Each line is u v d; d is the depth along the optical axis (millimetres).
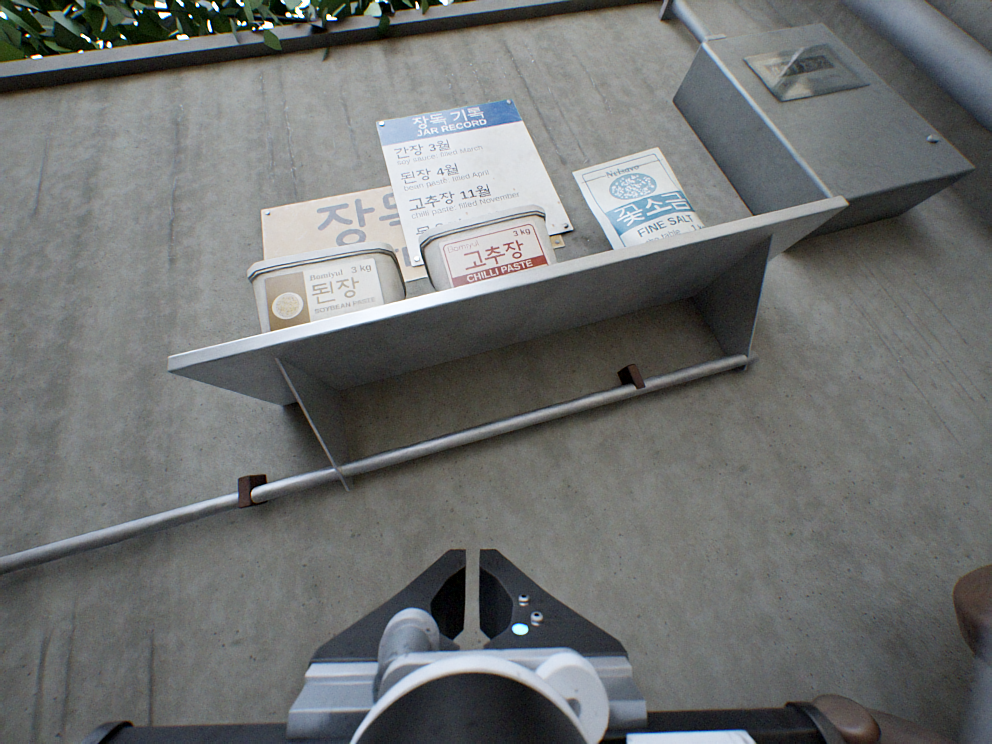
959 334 641
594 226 708
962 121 741
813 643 464
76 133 760
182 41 839
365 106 818
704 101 769
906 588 490
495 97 843
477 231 475
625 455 545
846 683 449
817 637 466
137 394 558
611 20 975
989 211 737
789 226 467
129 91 814
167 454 526
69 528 487
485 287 397
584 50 921
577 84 869
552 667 71
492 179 738
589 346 611
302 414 554
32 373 565
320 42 882
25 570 468
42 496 501
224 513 500
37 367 569
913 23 718
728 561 496
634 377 549
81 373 568
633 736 75
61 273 634
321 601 465
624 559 493
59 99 797
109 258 648
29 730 411
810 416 577
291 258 444
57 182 710
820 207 455
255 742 74
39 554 442
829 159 618
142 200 699
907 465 552
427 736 52
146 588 465
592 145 793
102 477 512
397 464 531
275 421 549
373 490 516
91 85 817
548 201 720
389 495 514
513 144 778
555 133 803
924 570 499
